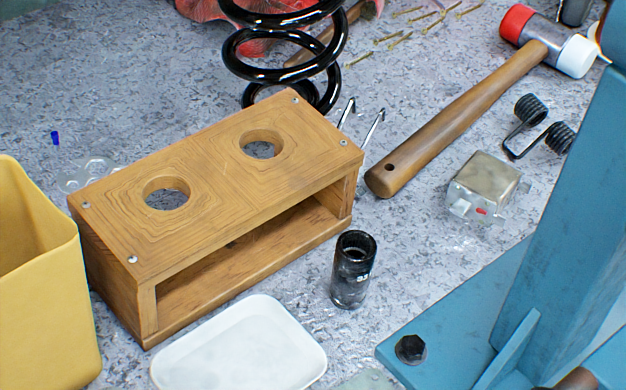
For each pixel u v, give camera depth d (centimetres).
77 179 71.4
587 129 47.0
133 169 61.5
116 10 87.4
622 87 44.0
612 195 47.7
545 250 53.9
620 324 65.5
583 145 47.7
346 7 91.5
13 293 47.8
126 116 77.3
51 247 54.8
